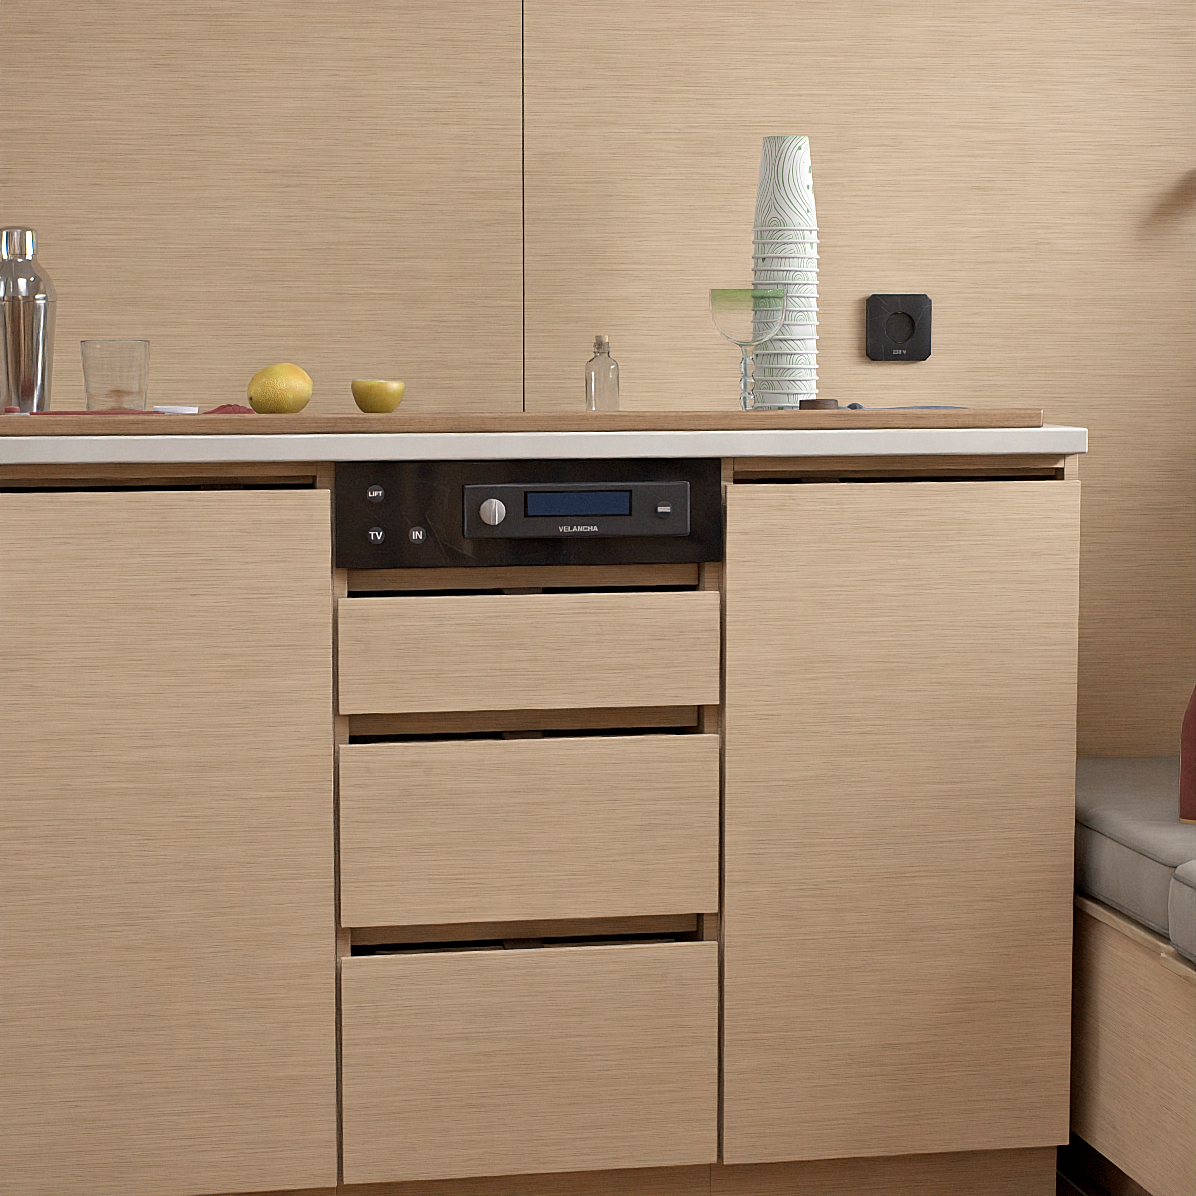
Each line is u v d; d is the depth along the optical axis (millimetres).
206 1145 3094
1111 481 3676
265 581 3044
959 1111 3254
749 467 3152
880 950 3216
